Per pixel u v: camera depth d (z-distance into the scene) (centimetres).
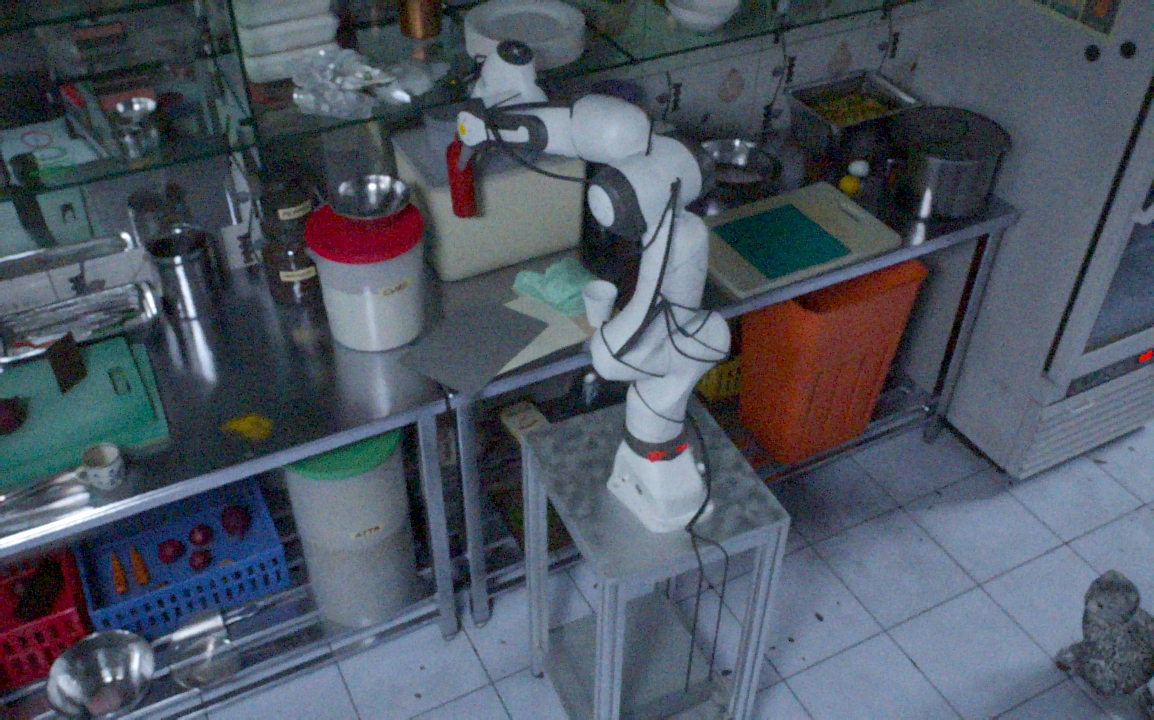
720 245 272.3
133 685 259.5
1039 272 295.6
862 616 295.1
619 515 209.2
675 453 204.9
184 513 294.7
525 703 273.4
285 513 302.7
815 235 276.2
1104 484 334.0
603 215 170.9
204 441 219.7
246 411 226.6
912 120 287.2
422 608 295.2
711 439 225.5
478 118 193.5
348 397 230.3
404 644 286.3
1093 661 272.7
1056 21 266.9
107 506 206.0
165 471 213.2
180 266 240.5
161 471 213.2
